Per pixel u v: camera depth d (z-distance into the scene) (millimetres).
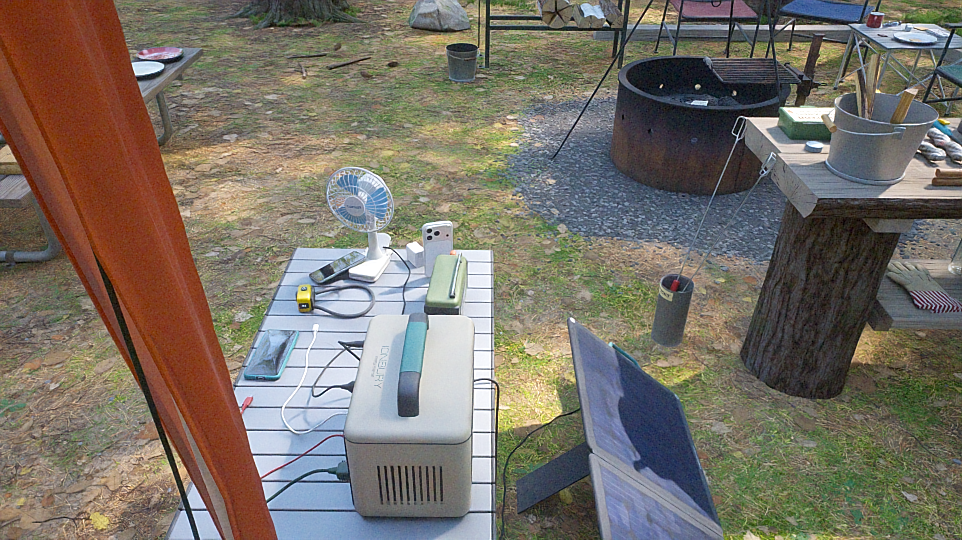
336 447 1262
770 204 3379
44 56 416
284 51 5401
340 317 1583
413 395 1039
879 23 4436
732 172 3399
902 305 2136
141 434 2111
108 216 489
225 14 6323
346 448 1055
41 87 423
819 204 1752
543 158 3799
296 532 1115
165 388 764
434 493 1095
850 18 4742
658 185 3498
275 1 6033
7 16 395
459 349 1182
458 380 1117
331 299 1641
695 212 3299
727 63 3606
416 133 4082
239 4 6646
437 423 1039
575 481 1810
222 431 653
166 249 562
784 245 2120
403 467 1057
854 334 2129
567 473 1848
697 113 3237
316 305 1590
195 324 580
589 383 1869
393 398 1082
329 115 4305
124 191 486
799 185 1837
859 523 1873
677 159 3383
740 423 2169
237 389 1385
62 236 635
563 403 2235
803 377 2236
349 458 1058
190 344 582
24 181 2535
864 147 1756
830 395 2261
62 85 429
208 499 851
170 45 5493
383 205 1605
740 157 3364
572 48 5551
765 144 2072
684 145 3335
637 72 3806
